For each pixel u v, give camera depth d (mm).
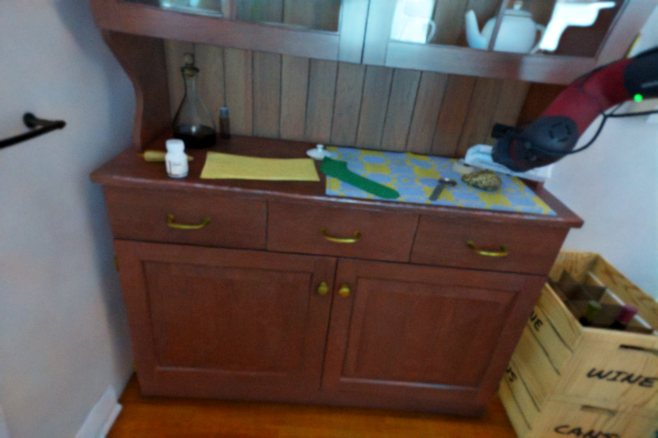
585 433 1365
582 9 1101
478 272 1141
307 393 1413
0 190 810
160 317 1221
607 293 1499
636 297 1384
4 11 822
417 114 1337
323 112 1331
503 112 1337
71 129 990
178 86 1290
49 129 832
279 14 1191
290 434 1337
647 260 1655
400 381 1378
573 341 1181
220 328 1243
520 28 1017
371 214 1046
